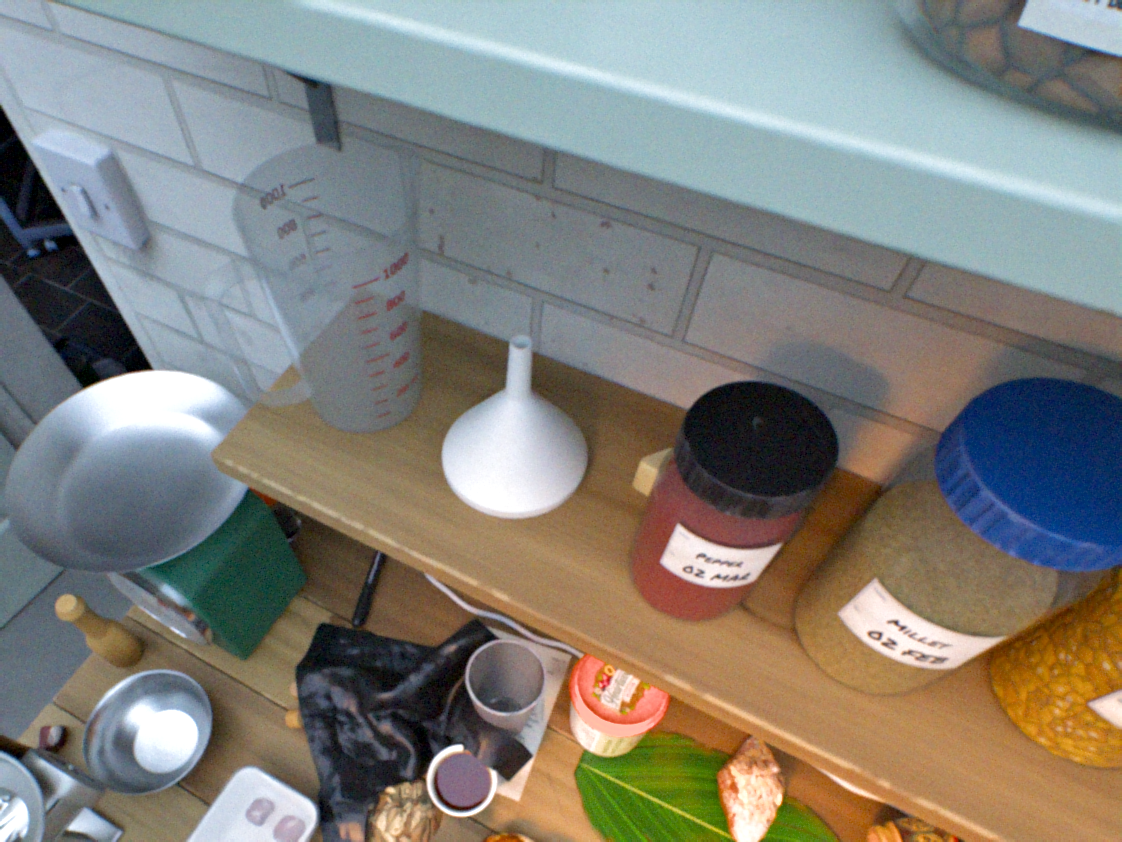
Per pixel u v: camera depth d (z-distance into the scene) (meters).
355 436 0.511
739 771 0.752
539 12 0.183
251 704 0.869
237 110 0.504
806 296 0.399
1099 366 0.351
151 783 0.818
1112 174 0.145
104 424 0.748
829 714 0.404
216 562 0.752
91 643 0.839
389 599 0.929
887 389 0.419
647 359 0.495
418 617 0.915
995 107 0.157
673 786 0.804
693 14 0.180
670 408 0.511
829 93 0.162
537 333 0.528
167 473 0.734
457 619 0.912
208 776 0.831
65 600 0.777
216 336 0.780
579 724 0.774
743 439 0.329
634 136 0.177
